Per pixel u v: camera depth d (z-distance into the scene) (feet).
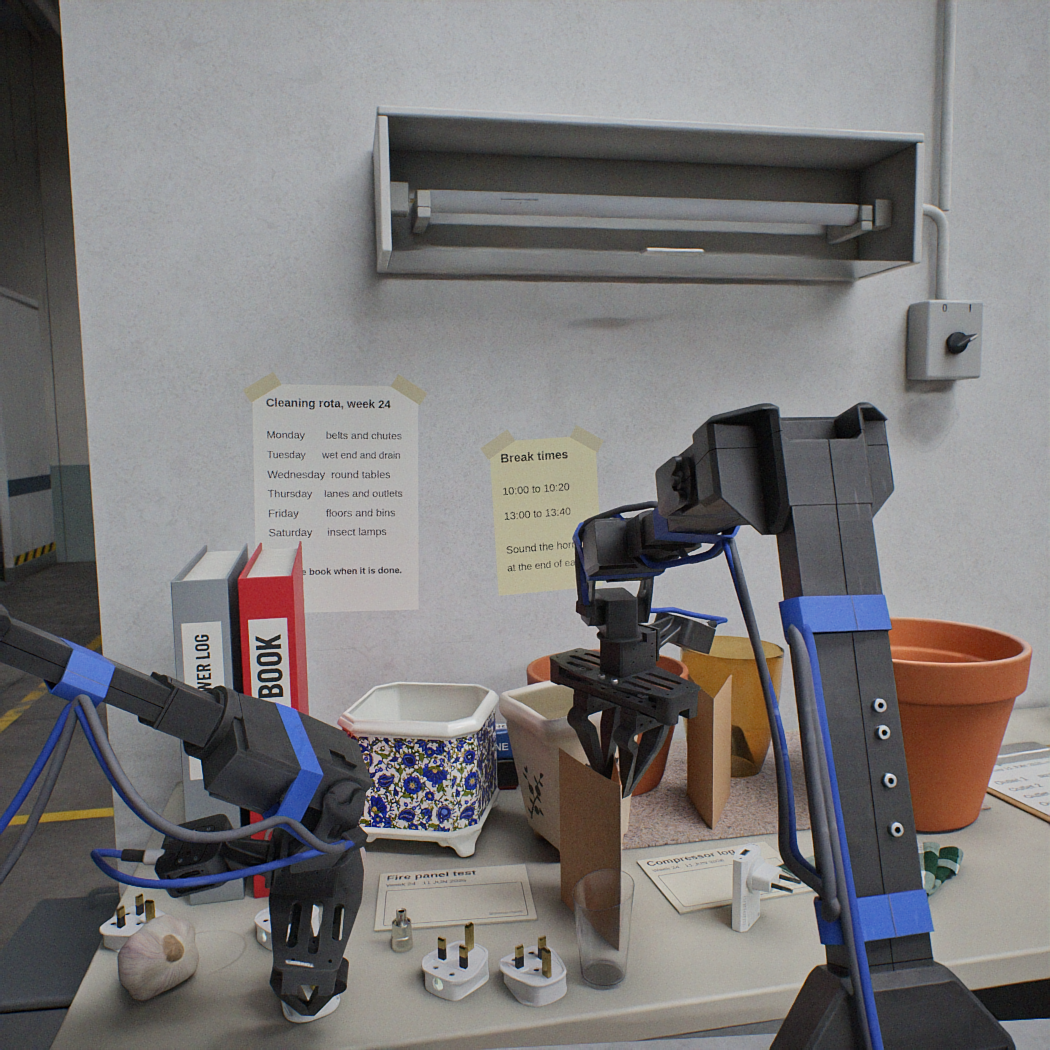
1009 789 3.601
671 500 1.635
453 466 3.985
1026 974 2.539
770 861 3.064
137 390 3.702
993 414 4.477
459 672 4.087
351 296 3.827
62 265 31.223
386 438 3.913
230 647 2.796
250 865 2.090
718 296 4.139
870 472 1.432
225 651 2.793
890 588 4.466
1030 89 4.334
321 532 3.901
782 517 1.406
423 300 3.886
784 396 4.253
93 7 3.526
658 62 3.975
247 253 3.730
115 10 3.542
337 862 2.105
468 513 4.020
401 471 3.940
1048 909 2.746
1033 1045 2.034
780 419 1.415
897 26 4.171
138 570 3.776
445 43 3.794
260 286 3.753
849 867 1.255
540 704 3.305
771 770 3.861
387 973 2.479
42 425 31.198
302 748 1.895
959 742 3.133
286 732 1.904
